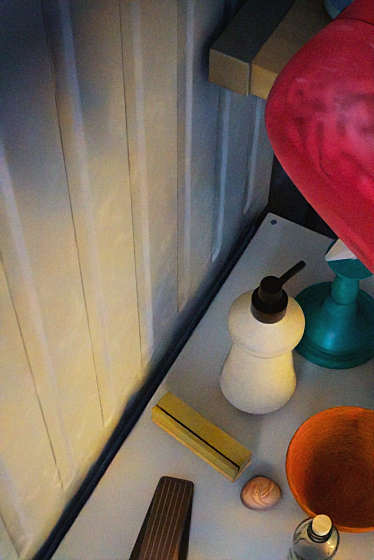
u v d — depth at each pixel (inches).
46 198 22.52
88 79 21.85
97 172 24.59
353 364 38.00
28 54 18.95
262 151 38.65
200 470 35.61
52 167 22.11
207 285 39.72
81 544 33.88
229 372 35.59
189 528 34.42
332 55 12.61
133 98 24.91
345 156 12.51
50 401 28.84
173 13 24.63
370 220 12.85
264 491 34.86
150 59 24.57
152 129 26.79
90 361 30.34
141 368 35.97
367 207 12.71
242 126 34.62
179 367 37.68
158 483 35.18
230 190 36.79
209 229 36.43
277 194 47.07
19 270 23.08
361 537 34.78
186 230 34.02
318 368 38.12
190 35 26.46
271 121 13.34
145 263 31.47
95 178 24.64
